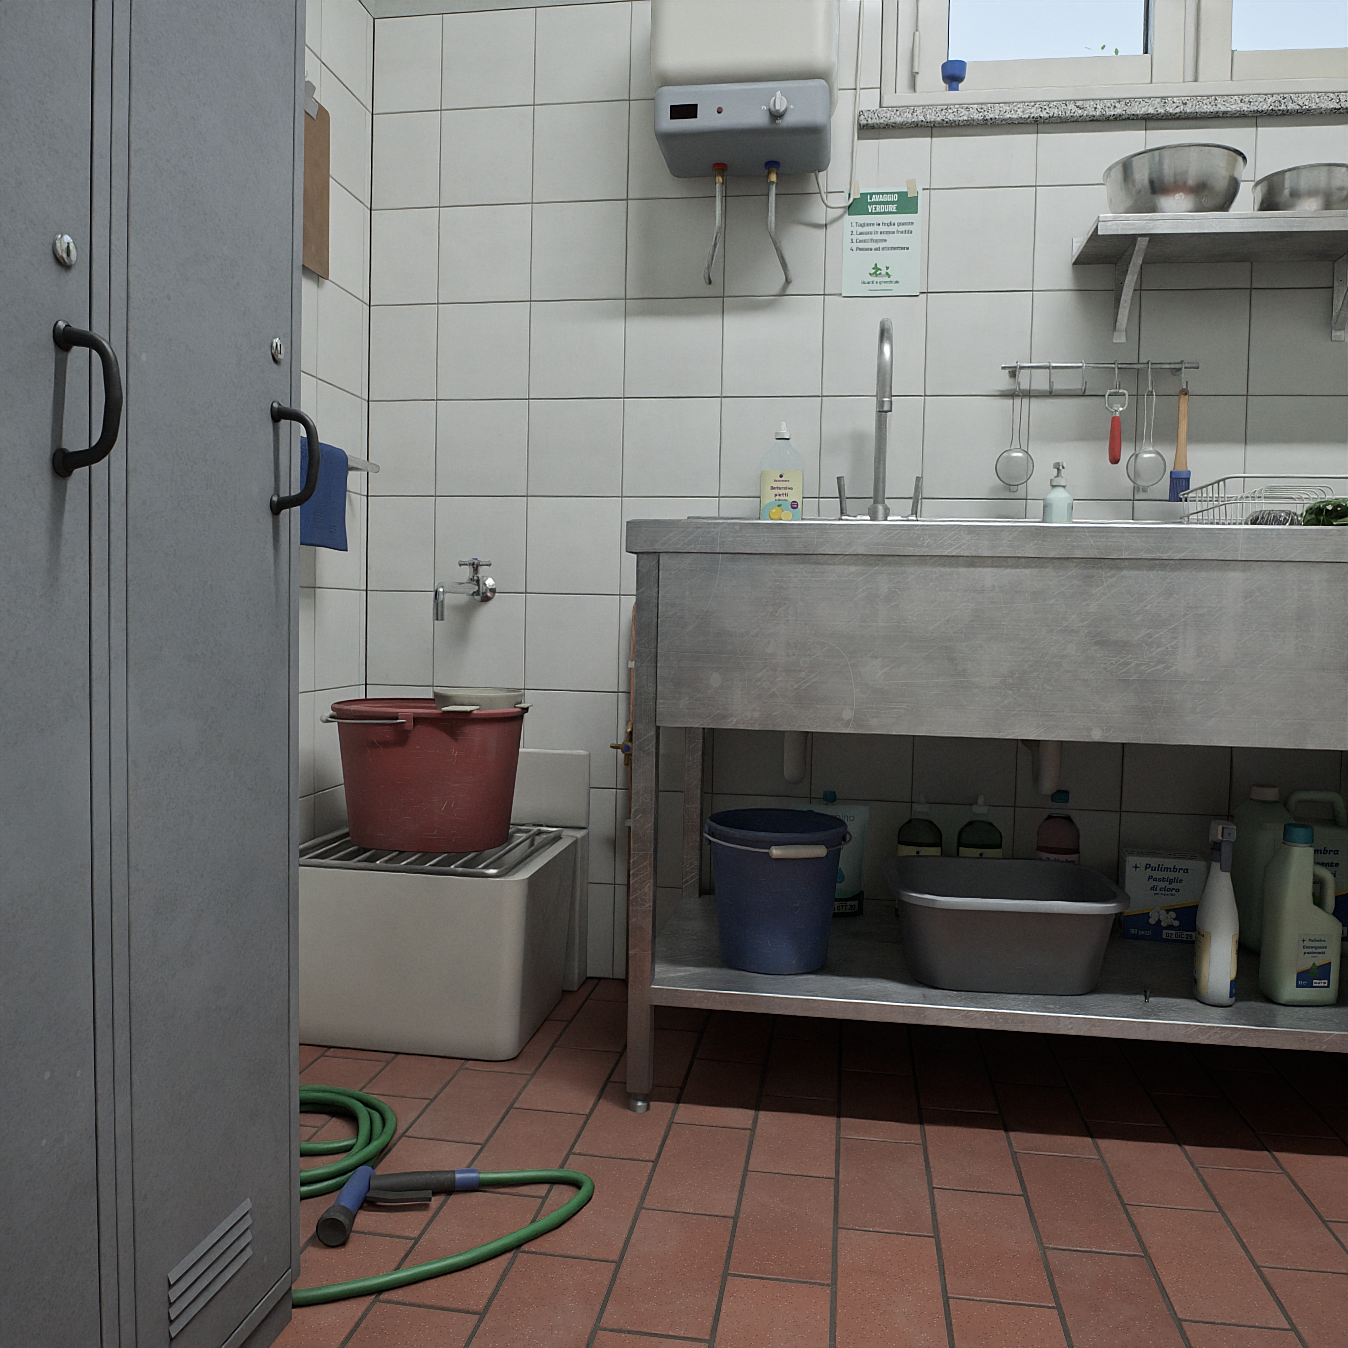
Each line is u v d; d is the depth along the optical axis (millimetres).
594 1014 2120
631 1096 1760
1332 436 2067
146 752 894
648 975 1688
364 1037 1911
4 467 733
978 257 2150
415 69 2303
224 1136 1022
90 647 826
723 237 2223
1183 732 1537
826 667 1609
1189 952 1911
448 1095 1747
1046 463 2149
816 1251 1333
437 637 2354
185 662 944
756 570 1618
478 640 2341
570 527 2299
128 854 877
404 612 2363
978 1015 1615
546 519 2306
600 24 2240
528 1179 1472
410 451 2344
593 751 2314
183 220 919
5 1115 748
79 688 813
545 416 2296
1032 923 1656
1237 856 1969
